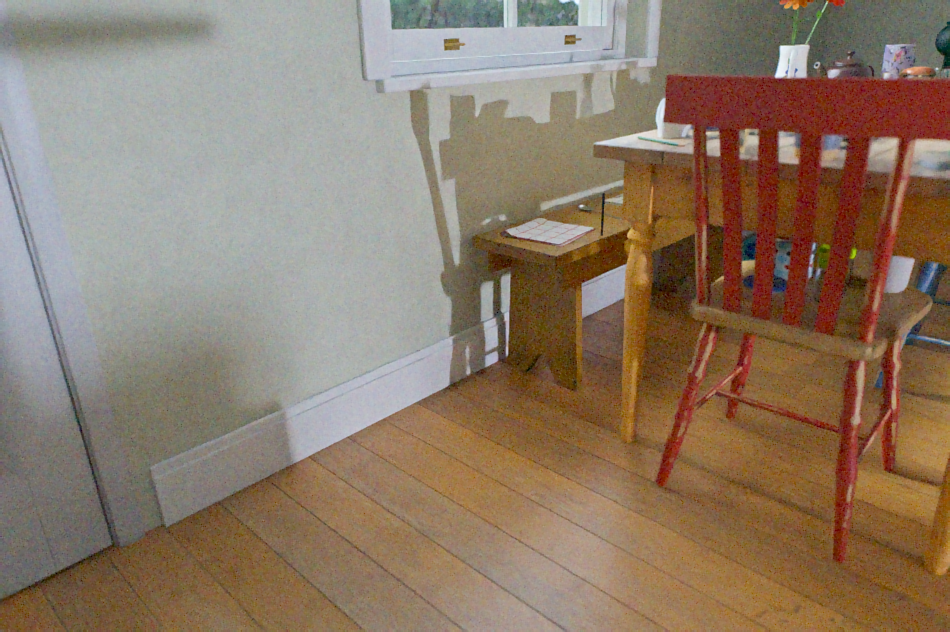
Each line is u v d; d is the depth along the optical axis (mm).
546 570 1335
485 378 2085
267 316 1554
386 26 1572
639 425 1815
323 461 1698
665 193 1446
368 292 1753
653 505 1509
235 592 1303
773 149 1146
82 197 1219
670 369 2108
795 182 1257
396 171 1721
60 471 1311
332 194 1600
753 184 1312
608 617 1225
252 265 1495
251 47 1374
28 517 1290
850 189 1103
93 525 1384
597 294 2531
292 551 1403
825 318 1236
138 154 1269
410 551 1394
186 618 1248
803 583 1288
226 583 1325
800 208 1172
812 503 1502
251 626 1227
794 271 1235
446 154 1831
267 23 1386
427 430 1818
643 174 1460
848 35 3504
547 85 2061
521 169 2070
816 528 1428
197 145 1344
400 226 1776
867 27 3438
